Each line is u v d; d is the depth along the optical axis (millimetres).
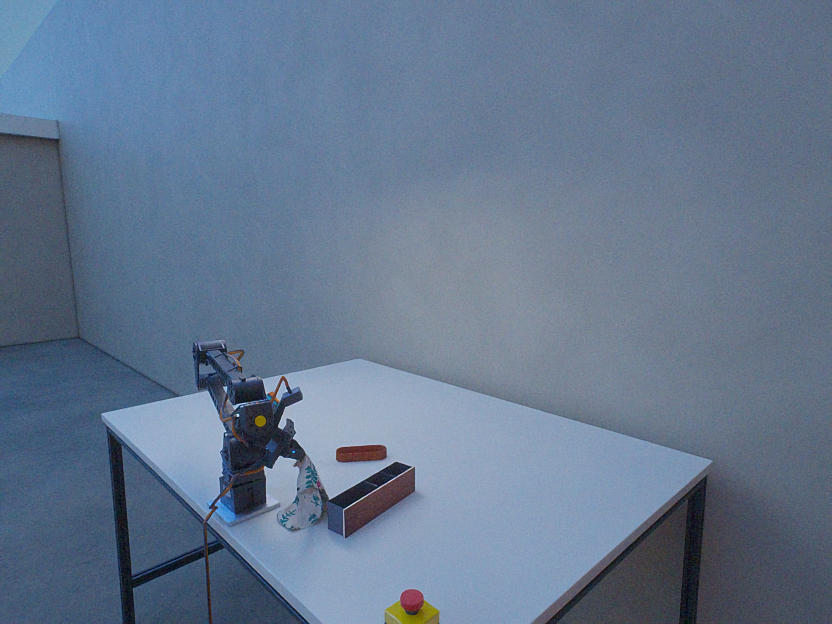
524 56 1996
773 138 1469
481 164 2195
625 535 1210
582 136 1864
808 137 1415
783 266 1483
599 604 2023
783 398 1518
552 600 999
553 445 1707
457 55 2225
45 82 7600
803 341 1470
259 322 3776
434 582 1048
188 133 4293
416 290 2562
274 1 3176
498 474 1505
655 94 1675
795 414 1502
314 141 3041
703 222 1615
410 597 892
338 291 3034
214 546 2348
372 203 2729
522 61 2005
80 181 6883
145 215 5258
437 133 2353
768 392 1542
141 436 1789
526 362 2140
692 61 1592
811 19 1388
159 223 5003
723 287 1595
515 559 1120
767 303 1520
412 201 2514
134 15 4838
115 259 6166
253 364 3917
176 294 4893
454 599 1001
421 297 2542
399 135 2529
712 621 1731
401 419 1938
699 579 1744
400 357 2702
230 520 1251
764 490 1579
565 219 1945
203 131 4088
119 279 6141
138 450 1697
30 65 8153
